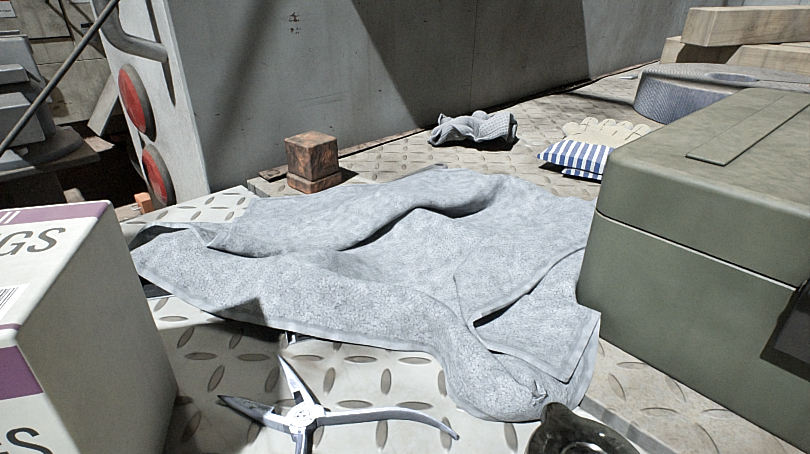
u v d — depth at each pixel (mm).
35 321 168
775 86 827
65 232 215
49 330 176
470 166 691
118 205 2457
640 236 310
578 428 262
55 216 229
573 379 311
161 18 526
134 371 249
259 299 364
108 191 2614
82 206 239
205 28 535
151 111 685
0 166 602
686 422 298
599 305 354
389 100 776
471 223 516
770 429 287
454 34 826
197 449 281
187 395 316
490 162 706
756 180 270
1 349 157
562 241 416
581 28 1125
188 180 673
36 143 632
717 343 295
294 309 357
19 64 608
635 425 297
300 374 333
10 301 170
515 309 366
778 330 265
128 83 675
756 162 296
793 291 253
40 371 168
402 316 345
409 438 288
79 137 694
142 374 260
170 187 745
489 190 531
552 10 1011
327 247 414
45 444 182
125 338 243
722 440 287
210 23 537
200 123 571
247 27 568
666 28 1499
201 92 559
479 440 286
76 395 189
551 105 1009
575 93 1110
